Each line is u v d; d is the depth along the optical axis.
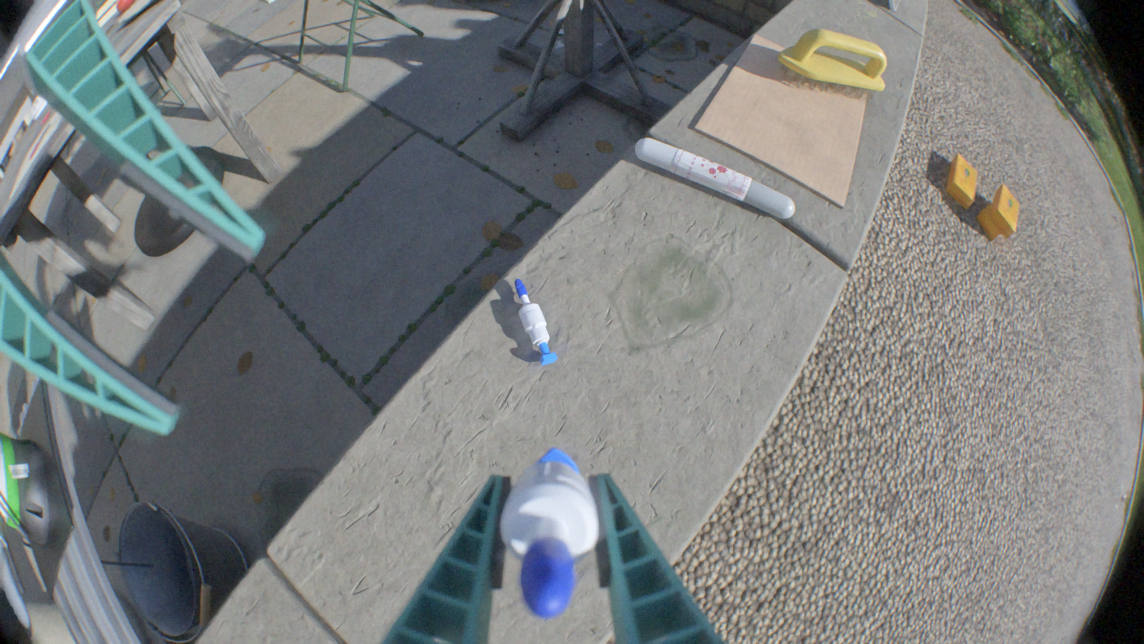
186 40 0.664
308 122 1.277
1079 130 1.279
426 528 0.320
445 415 0.353
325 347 0.979
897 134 0.459
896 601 0.619
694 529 0.313
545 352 0.356
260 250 1.094
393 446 0.344
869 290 0.873
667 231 0.407
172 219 1.101
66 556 0.259
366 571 0.307
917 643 0.567
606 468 0.333
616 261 0.397
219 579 0.642
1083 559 0.451
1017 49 1.556
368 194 1.137
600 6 0.965
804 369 0.817
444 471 0.336
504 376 0.363
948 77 1.228
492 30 1.399
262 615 0.287
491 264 1.037
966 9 1.618
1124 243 0.933
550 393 0.357
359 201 1.130
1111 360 0.710
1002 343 0.802
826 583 0.659
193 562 0.577
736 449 0.333
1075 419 0.679
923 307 0.852
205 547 0.648
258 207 1.154
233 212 0.062
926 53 1.286
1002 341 0.804
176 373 0.967
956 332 0.824
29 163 0.381
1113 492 0.485
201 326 1.016
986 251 0.905
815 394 0.797
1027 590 0.524
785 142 0.441
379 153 1.192
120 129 0.053
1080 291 0.838
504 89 1.263
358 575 0.305
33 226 0.496
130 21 0.550
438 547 0.314
